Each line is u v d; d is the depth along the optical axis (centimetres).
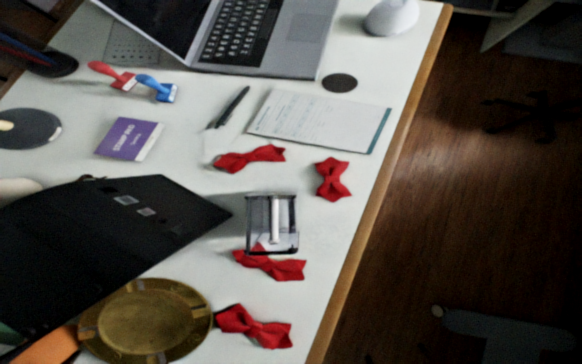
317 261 26.8
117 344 23.0
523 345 79.4
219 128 30.7
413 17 30.7
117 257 14.3
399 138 30.4
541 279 94.0
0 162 29.5
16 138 28.8
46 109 31.3
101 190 17.2
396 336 89.2
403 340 88.8
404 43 33.9
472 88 114.4
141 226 15.9
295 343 24.9
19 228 14.4
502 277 94.2
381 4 30.3
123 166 29.4
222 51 31.5
